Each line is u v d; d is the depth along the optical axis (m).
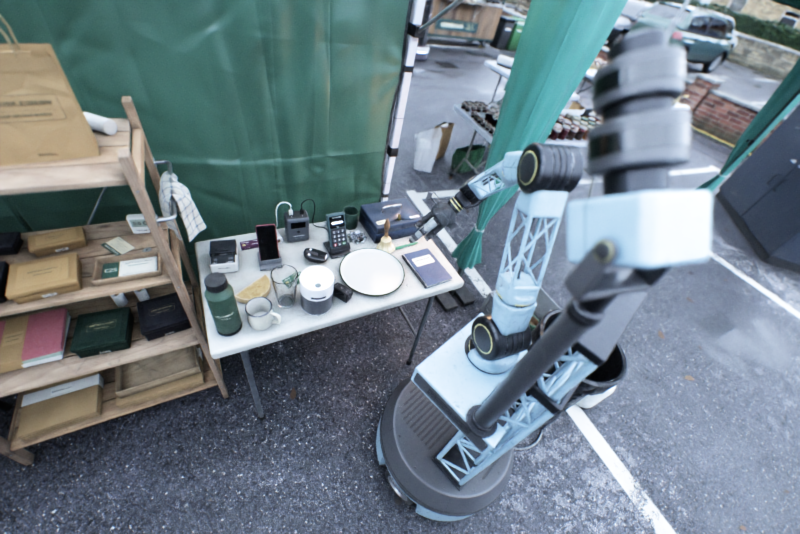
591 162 0.482
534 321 2.328
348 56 1.280
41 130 0.755
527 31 1.395
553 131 2.817
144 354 1.232
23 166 0.769
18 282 0.909
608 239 0.444
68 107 0.755
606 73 0.451
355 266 1.409
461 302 2.357
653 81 0.418
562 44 1.296
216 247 1.281
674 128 0.414
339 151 1.540
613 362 1.371
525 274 0.954
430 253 1.538
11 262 0.998
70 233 1.065
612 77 0.443
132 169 0.785
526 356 0.703
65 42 0.934
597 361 0.664
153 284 1.033
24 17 0.863
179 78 1.091
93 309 1.321
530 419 0.861
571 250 0.517
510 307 0.912
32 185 0.731
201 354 1.622
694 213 0.429
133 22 0.964
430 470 1.320
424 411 1.483
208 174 1.341
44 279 0.928
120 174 0.807
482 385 1.019
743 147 3.070
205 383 1.545
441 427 1.444
